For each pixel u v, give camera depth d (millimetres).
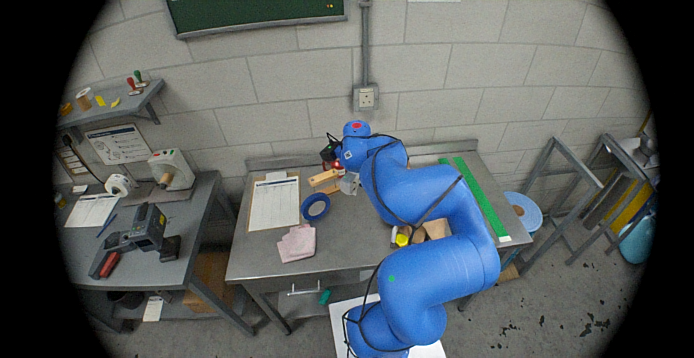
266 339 1516
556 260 1810
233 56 943
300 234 1018
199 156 1239
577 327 1465
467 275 329
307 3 843
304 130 1211
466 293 339
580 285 1660
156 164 1074
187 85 992
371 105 1109
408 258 337
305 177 1261
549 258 1826
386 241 1007
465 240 355
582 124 1377
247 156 1276
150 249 845
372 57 1012
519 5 913
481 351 1434
